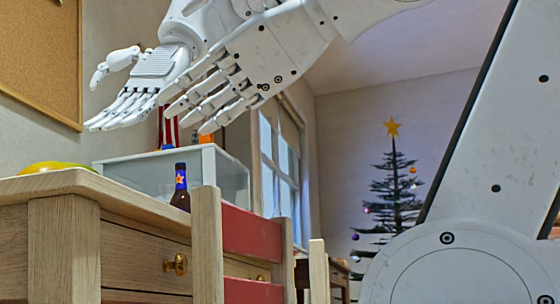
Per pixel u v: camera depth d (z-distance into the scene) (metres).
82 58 1.939
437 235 0.529
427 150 5.527
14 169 1.623
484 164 0.545
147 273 0.848
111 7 2.194
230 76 0.650
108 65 0.873
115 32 2.210
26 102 1.652
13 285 0.704
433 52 5.103
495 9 4.406
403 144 5.630
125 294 0.789
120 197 0.702
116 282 0.764
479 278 0.510
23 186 0.660
